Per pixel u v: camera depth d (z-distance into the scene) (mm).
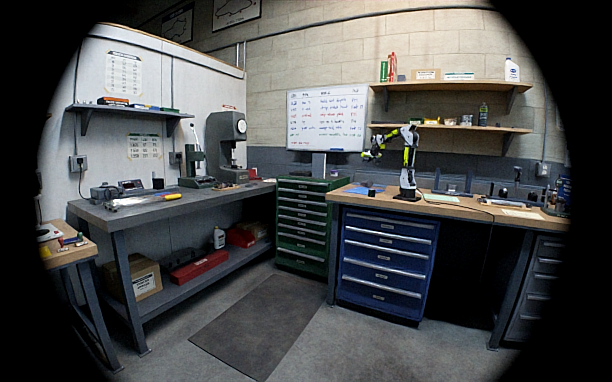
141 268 1432
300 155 2529
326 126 2329
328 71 2238
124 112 1515
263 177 2738
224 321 1579
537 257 1130
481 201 1399
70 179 1329
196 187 1858
